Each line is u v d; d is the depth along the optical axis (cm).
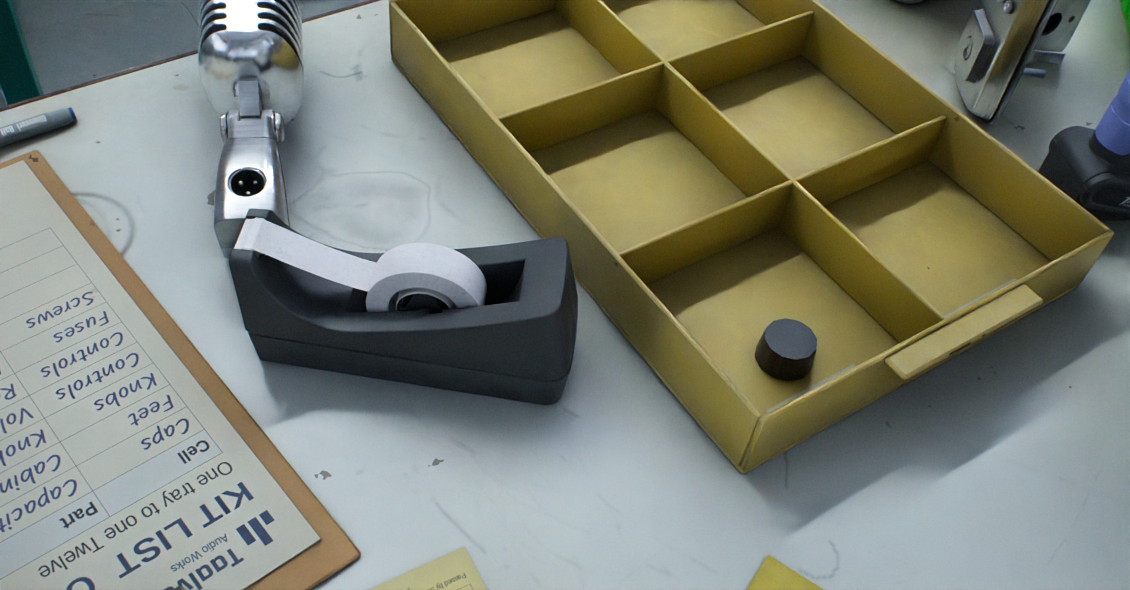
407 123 64.7
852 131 67.6
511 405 51.7
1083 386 55.9
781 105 68.7
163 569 44.1
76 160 59.9
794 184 58.5
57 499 45.7
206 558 44.6
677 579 46.4
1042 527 49.9
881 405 53.8
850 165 61.0
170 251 56.2
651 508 48.6
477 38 70.4
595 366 53.7
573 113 63.1
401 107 65.6
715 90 69.1
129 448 47.7
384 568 45.5
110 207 57.8
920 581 47.5
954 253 61.1
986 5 67.8
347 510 47.1
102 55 207.2
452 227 59.3
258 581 44.3
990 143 61.8
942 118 63.6
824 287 58.3
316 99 65.4
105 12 216.3
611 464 50.0
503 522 47.5
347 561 45.3
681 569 46.8
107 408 49.0
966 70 68.6
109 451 47.5
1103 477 52.2
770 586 46.5
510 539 46.9
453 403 51.4
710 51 66.5
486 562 46.1
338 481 48.1
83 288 53.4
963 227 62.6
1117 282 61.3
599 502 48.6
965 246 61.5
